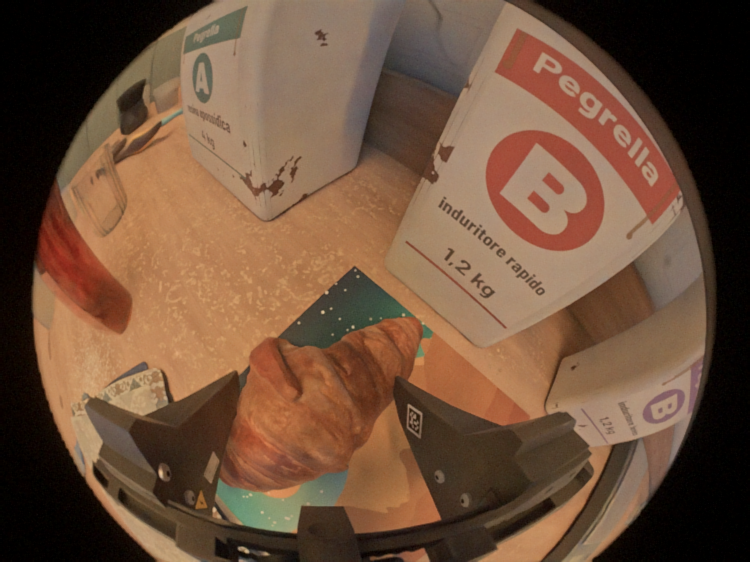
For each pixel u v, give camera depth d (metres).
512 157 0.077
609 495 0.099
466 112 0.075
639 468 0.104
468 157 0.091
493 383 0.174
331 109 0.140
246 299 0.166
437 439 0.084
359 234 0.205
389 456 0.141
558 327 0.214
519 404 0.174
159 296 0.150
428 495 0.132
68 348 0.089
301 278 0.181
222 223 0.185
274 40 0.060
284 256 0.185
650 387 0.071
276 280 0.176
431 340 0.178
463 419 0.082
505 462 0.052
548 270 0.100
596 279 0.082
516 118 0.064
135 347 0.129
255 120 0.105
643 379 0.078
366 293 0.182
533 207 0.086
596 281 0.083
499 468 0.053
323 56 0.091
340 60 0.102
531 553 0.103
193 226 0.179
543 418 0.056
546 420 0.055
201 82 0.093
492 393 0.170
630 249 0.060
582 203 0.068
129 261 0.151
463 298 0.156
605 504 0.092
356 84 0.133
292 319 0.168
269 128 0.116
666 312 0.076
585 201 0.066
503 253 0.113
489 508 0.050
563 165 0.064
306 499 0.119
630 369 0.096
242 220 0.190
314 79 0.105
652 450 0.147
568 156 0.060
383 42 0.103
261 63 0.071
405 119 0.207
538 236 0.093
